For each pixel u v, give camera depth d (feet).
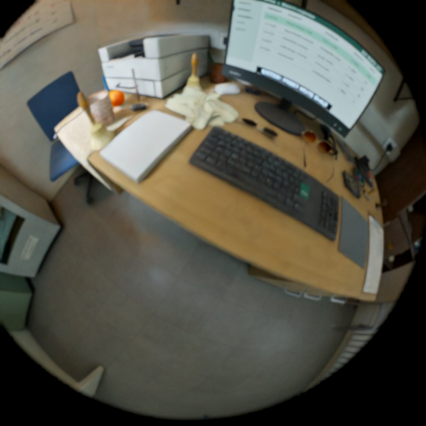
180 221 0.830
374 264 0.447
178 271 2.656
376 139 0.844
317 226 0.753
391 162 0.691
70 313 1.668
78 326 1.512
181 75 1.512
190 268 2.697
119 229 3.047
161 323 2.005
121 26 1.677
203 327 1.984
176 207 0.874
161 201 0.891
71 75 1.833
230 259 2.798
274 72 1.065
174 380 0.972
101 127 1.012
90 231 2.945
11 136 1.330
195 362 1.407
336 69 0.571
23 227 1.490
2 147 1.138
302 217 0.794
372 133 0.870
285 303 2.124
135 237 2.982
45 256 2.309
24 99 1.282
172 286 2.481
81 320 1.655
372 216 0.762
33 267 1.705
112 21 1.542
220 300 2.326
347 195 0.934
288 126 1.306
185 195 0.916
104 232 2.974
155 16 1.389
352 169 1.139
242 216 0.852
